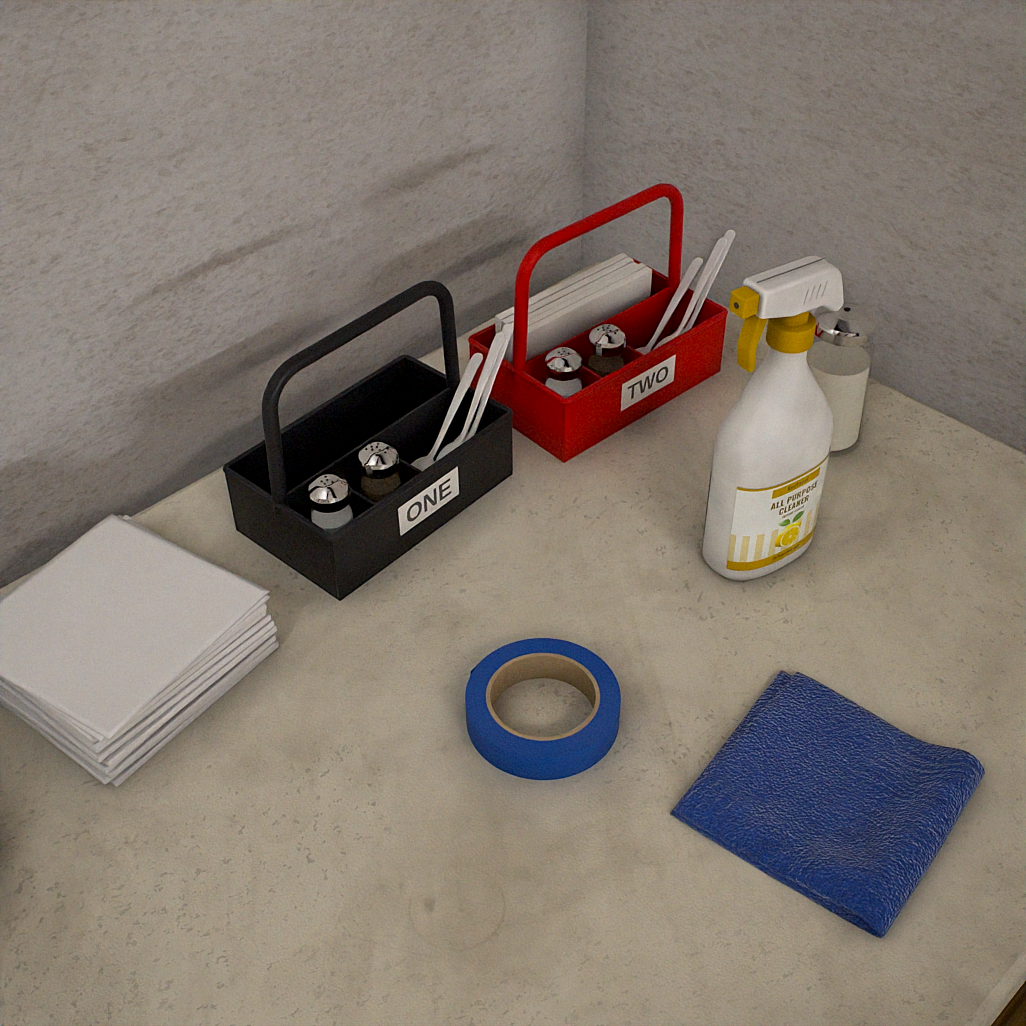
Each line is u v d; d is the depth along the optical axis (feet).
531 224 5.117
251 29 3.798
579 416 3.805
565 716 3.159
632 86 4.788
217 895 2.803
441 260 4.846
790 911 2.761
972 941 2.705
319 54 4.012
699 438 3.954
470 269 4.986
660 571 3.528
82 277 3.788
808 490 3.373
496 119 4.700
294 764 3.060
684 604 3.435
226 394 4.400
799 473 3.301
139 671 3.037
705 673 3.256
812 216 4.476
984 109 3.836
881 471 3.830
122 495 4.285
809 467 3.315
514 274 5.189
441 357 4.285
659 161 4.868
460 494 3.670
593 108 4.984
